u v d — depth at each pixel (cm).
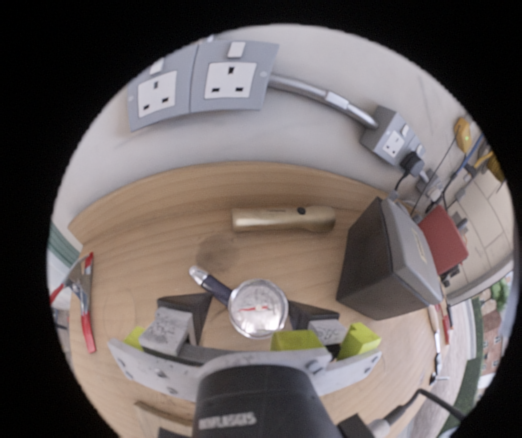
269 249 17.6
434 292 7.4
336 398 10.4
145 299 10.3
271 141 14.4
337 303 16.3
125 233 12.3
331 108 10.2
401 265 7.8
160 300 5.8
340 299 15.3
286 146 15.5
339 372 5.4
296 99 9.0
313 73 5.2
